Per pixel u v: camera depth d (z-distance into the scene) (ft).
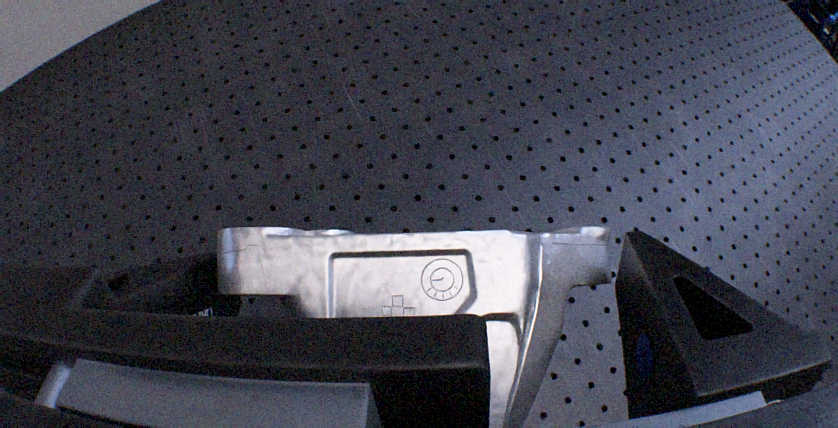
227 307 0.357
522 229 1.516
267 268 0.310
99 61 1.767
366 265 0.315
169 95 1.687
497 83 1.766
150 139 1.597
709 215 1.574
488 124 1.682
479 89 1.748
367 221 1.538
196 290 0.311
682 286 0.294
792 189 1.654
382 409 0.169
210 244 1.439
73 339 0.166
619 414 1.270
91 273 0.205
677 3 2.101
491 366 0.307
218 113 1.655
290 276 0.309
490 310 0.310
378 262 0.316
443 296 0.313
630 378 0.324
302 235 0.315
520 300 0.312
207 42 1.811
